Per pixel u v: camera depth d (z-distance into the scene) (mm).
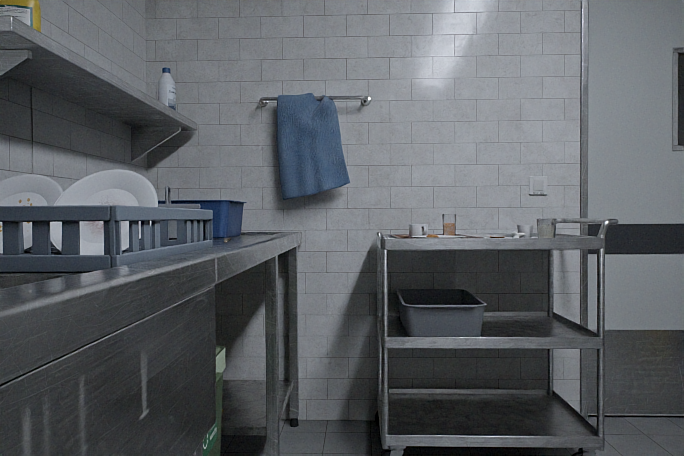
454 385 2335
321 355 2353
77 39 1782
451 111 2311
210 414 893
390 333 1944
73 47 1756
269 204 2348
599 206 2351
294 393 2280
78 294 472
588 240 1762
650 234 2339
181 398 749
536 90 2296
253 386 2188
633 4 2328
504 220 2312
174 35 2348
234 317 2364
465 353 2330
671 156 2335
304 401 2360
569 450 2040
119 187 1019
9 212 740
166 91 2139
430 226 2324
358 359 2347
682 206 2338
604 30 2335
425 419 1990
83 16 1822
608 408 2365
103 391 521
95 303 501
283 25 2330
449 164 2316
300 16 2327
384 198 2329
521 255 2313
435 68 2310
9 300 404
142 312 609
